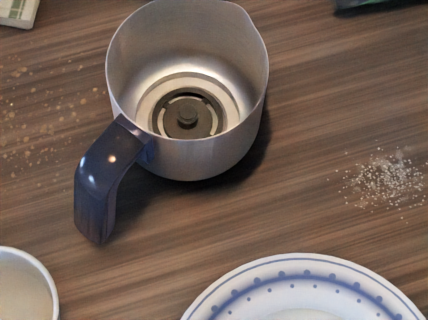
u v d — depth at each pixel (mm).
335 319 642
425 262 667
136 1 739
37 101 705
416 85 718
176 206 677
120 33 619
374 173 691
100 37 726
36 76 713
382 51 728
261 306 636
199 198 680
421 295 658
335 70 721
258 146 696
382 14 741
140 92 693
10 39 723
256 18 736
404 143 700
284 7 741
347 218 678
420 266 666
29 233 667
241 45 655
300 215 677
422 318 631
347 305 637
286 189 684
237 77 695
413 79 720
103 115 702
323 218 677
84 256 662
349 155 696
